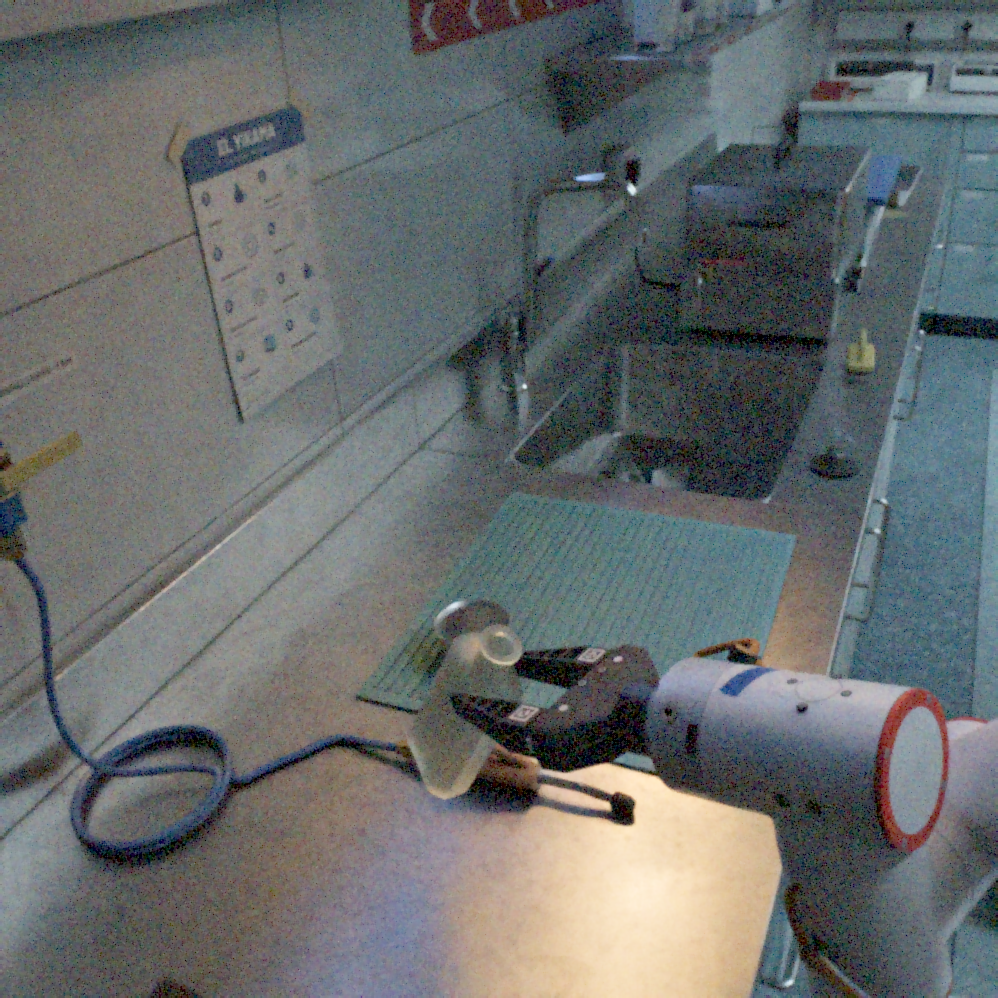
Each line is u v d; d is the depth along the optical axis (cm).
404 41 132.7
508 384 166.2
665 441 189.0
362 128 126.8
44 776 92.9
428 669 104.5
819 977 54.6
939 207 246.3
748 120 337.4
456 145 150.4
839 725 49.2
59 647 94.1
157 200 96.7
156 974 76.5
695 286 170.1
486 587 116.8
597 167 208.7
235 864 85.2
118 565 99.4
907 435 336.6
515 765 88.8
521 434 152.9
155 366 99.8
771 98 368.1
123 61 90.2
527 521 129.7
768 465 178.4
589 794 87.4
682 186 267.4
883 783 47.1
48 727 92.4
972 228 382.0
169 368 101.6
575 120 188.0
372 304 135.2
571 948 76.3
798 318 173.4
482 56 153.7
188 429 105.6
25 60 80.8
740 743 52.5
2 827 89.2
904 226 234.1
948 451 325.3
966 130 367.1
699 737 54.3
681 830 85.3
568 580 117.4
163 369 100.9
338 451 130.2
